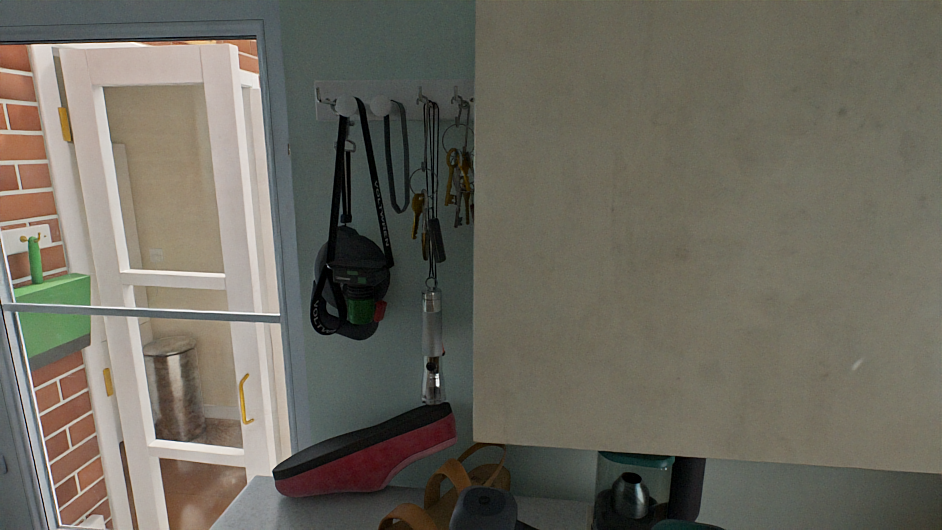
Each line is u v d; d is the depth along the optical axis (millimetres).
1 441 1150
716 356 412
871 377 402
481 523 476
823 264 387
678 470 603
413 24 660
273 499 718
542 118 387
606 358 424
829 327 397
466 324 743
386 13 661
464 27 653
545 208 402
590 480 776
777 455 425
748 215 385
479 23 377
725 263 395
